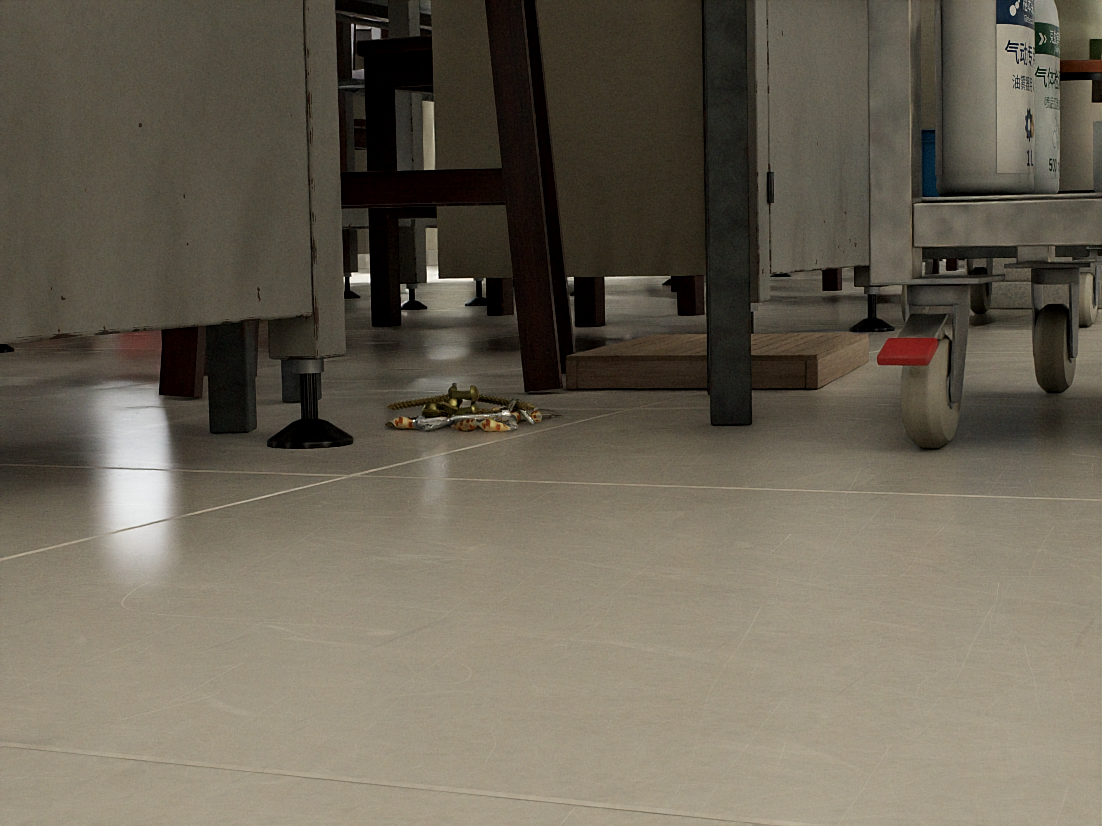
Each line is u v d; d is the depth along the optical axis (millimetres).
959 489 1097
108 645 724
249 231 1299
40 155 1106
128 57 1178
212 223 1260
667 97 2320
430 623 752
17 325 1091
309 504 1094
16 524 1043
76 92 1134
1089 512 1000
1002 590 794
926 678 643
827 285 4517
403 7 3882
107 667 687
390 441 1420
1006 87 1292
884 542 920
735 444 1350
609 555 900
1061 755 547
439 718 604
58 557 929
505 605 785
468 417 1466
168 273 1218
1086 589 792
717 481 1154
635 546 924
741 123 1458
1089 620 731
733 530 967
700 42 2299
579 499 1090
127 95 1177
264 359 2420
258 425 1565
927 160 2852
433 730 590
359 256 8938
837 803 506
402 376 2077
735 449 1319
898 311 3376
